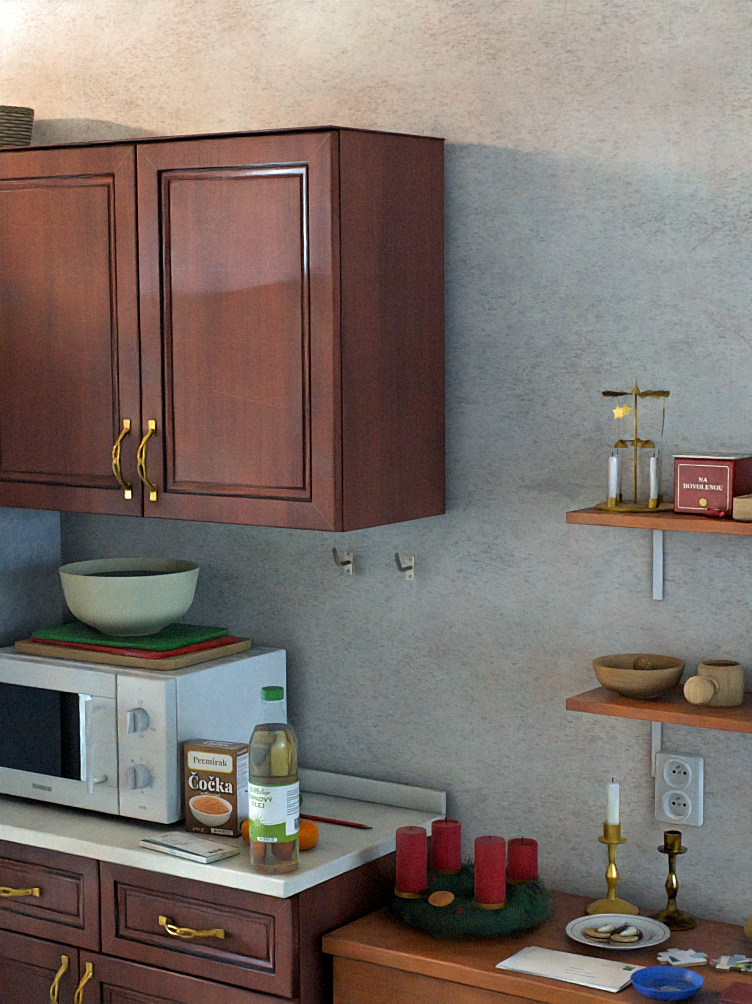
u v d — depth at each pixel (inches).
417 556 132.82
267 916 119.43
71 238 130.43
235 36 137.60
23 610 143.42
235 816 126.52
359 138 119.82
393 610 134.34
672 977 110.23
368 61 131.50
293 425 121.39
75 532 150.50
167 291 126.14
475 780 131.78
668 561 122.20
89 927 127.84
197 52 139.64
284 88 135.61
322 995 121.25
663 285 120.72
